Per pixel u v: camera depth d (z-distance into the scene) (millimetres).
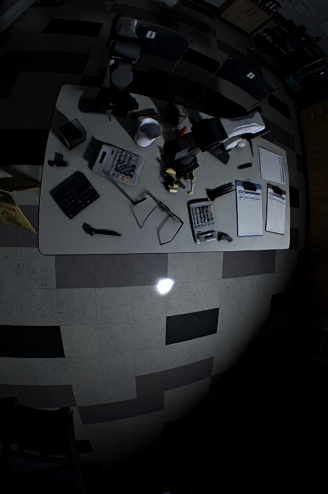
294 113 2653
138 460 1638
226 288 2023
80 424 1346
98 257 1446
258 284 2258
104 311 1478
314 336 2539
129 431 1585
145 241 839
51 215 662
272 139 2320
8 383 1066
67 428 1119
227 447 2435
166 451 1825
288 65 2580
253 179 1117
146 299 1635
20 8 621
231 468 2717
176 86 1650
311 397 2573
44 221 651
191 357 1879
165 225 876
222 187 1010
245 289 2157
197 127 466
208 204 959
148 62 1495
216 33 1868
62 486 621
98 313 1456
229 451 2497
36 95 1095
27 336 1190
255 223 1128
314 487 1379
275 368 2681
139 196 816
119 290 1529
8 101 988
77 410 1346
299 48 1811
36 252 1232
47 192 649
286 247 1302
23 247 1184
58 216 675
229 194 1033
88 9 1085
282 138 2436
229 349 2119
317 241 2497
